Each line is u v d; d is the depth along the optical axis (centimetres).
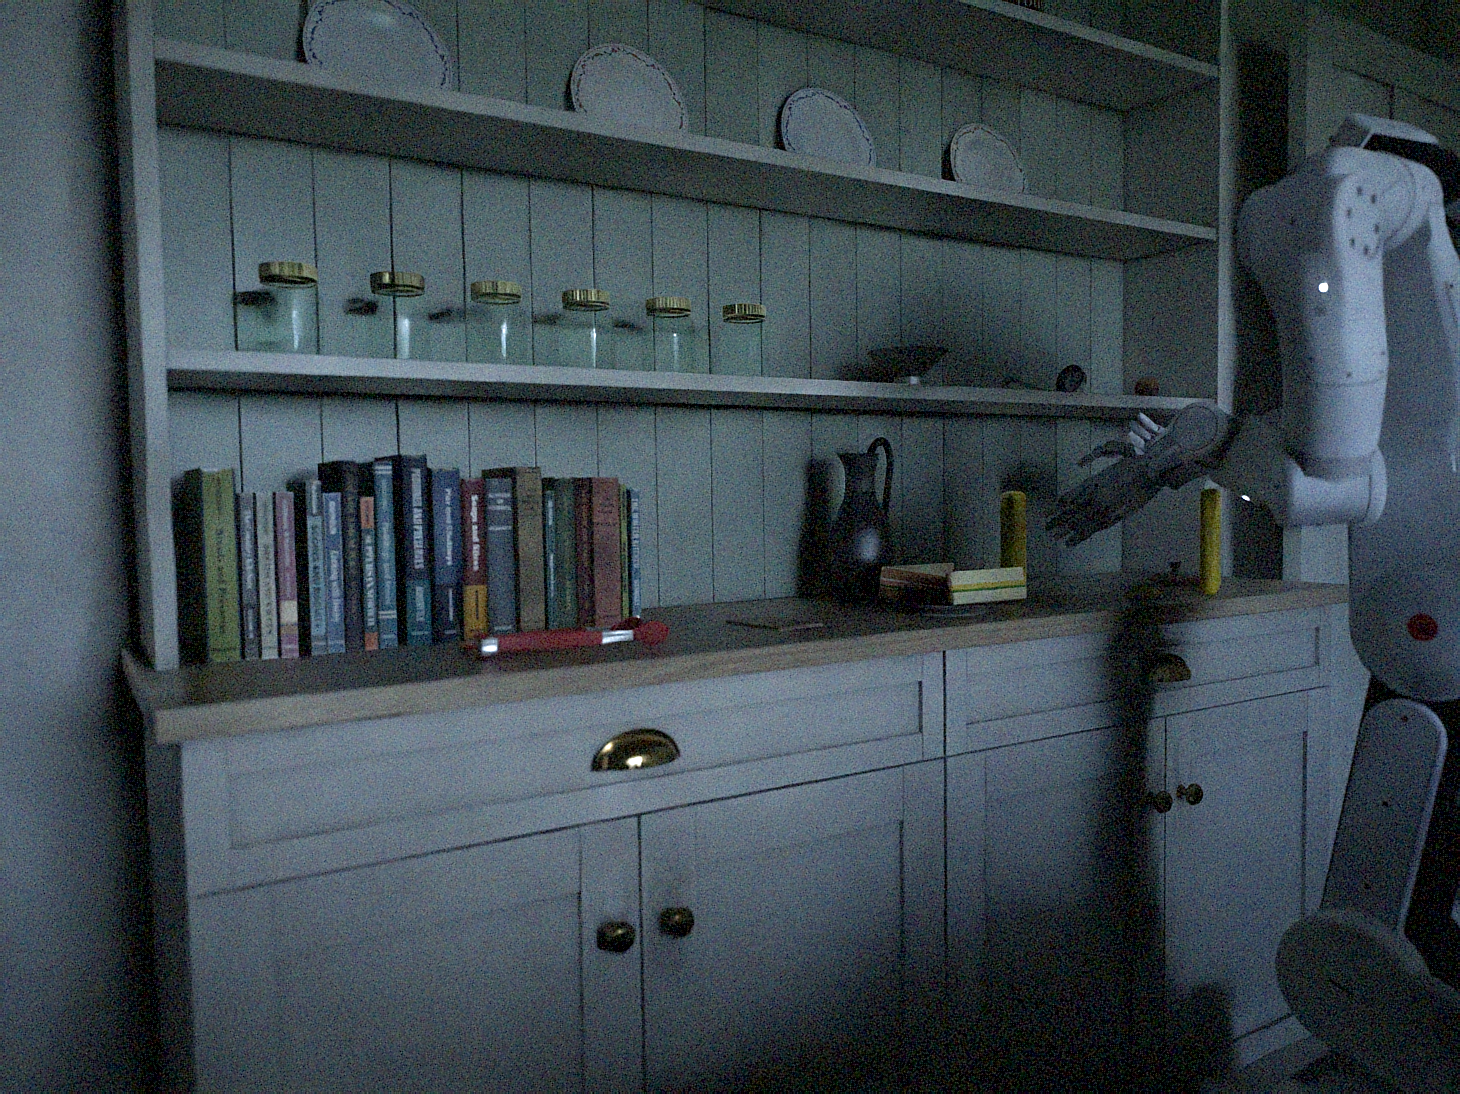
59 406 129.2
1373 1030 121.5
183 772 97.4
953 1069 148.0
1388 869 122.8
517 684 110.3
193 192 134.0
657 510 169.3
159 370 113.8
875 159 184.7
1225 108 204.4
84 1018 132.9
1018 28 180.3
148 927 136.2
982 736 148.6
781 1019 133.7
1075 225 191.8
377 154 145.3
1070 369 199.1
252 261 137.8
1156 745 167.9
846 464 170.5
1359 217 105.8
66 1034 131.9
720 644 128.2
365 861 106.0
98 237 130.6
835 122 182.9
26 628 128.3
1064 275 214.2
